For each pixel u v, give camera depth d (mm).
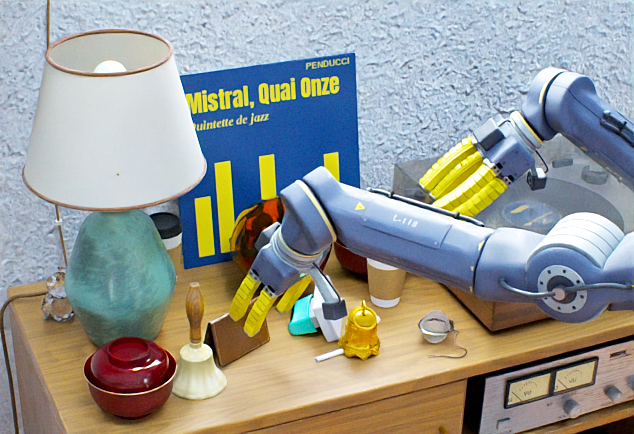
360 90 2092
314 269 1640
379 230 1507
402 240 1495
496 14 2135
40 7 1804
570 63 2247
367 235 1517
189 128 1698
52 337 1848
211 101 1971
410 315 1932
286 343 1855
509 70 2198
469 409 1980
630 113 2359
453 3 2090
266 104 2011
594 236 1381
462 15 2108
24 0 1789
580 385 1997
